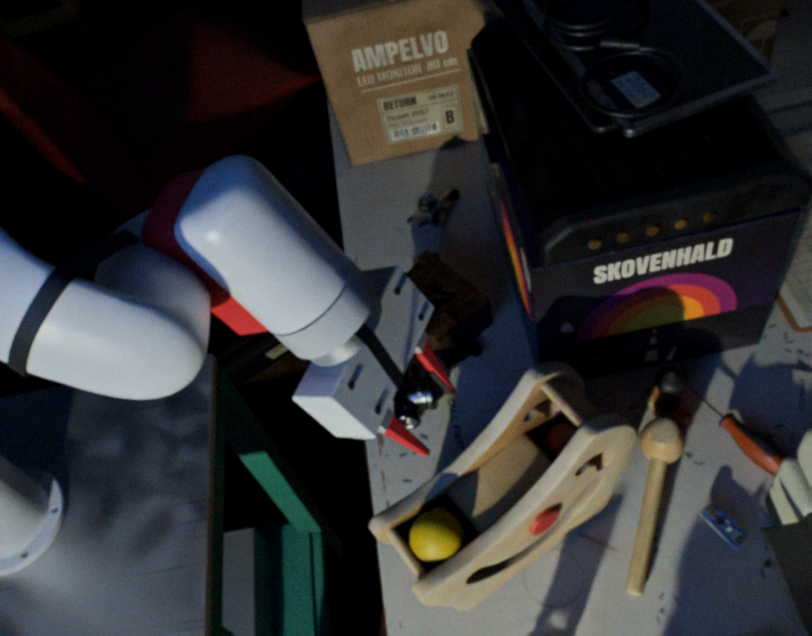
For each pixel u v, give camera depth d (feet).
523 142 2.388
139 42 6.143
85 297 1.439
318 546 4.435
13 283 1.408
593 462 2.248
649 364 2.733
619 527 2.451
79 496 2.967
